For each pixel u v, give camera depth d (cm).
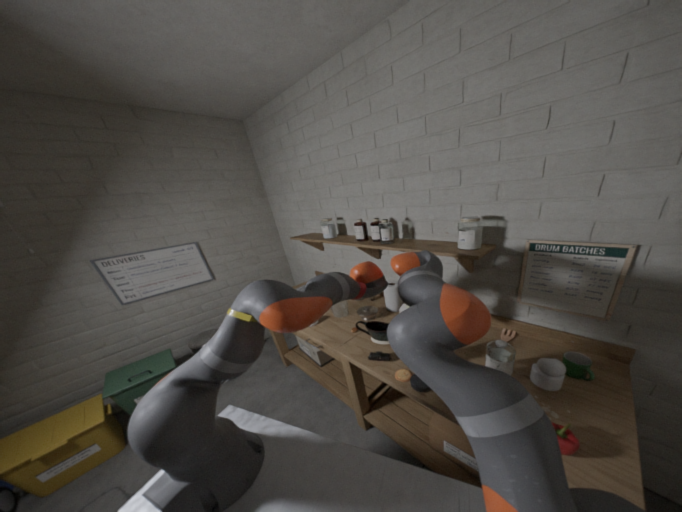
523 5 72.3
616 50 64.7
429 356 44.1
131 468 138.2
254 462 69.8
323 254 204.2
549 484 30.0
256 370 209.6
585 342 97.7
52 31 88.6
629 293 83.8
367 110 120.9
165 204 175.1
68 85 124.4
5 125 123.4
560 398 80.0
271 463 72.0
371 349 114.5
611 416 72.5
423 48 94.0
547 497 29.2
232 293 221.6
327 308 65.7
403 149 116.8
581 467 60.7
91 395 166.7
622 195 75.4
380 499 61.0
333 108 134.2
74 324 154.3
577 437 67.7
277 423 84.8
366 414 141.3
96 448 138.8
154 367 160.0
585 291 91.2
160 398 55.3
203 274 200.7
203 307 206.4
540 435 33.4
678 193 68.1
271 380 196.1
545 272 97.5
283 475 68.5
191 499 58.8
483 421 35.7
